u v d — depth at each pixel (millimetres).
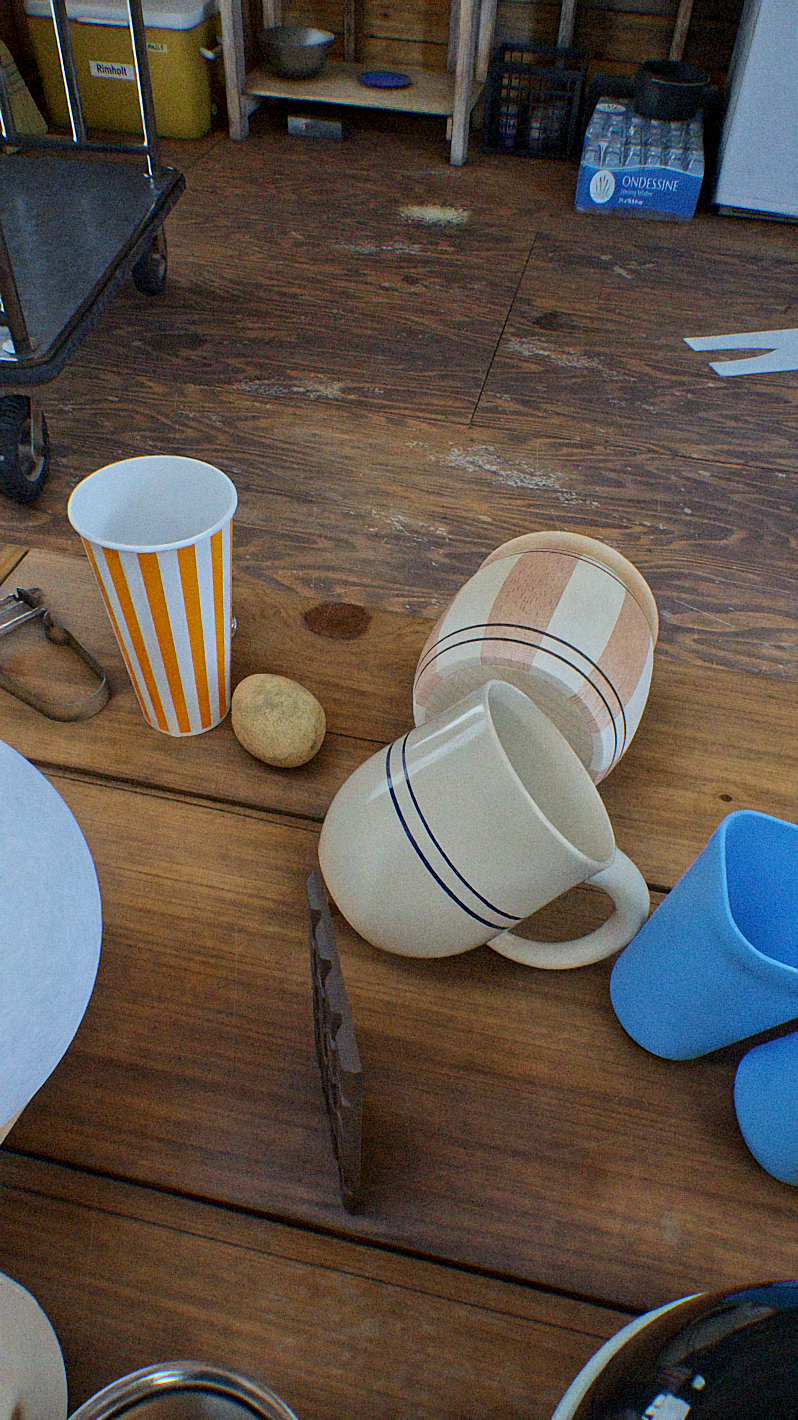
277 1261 352
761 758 532
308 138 3650
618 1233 364
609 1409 213
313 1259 353
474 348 2510
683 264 2946
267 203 3169
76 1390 324
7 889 272
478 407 2299
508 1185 374
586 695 427
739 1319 214
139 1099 391
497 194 3308
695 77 3182
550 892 385
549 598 445
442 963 439
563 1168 379
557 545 498
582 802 433
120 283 2084
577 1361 335
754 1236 365
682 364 2491
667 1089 402
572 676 426
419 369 2420
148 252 2508
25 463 1941
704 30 3632
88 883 311
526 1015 423
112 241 2161
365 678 564
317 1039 390
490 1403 325
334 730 535
